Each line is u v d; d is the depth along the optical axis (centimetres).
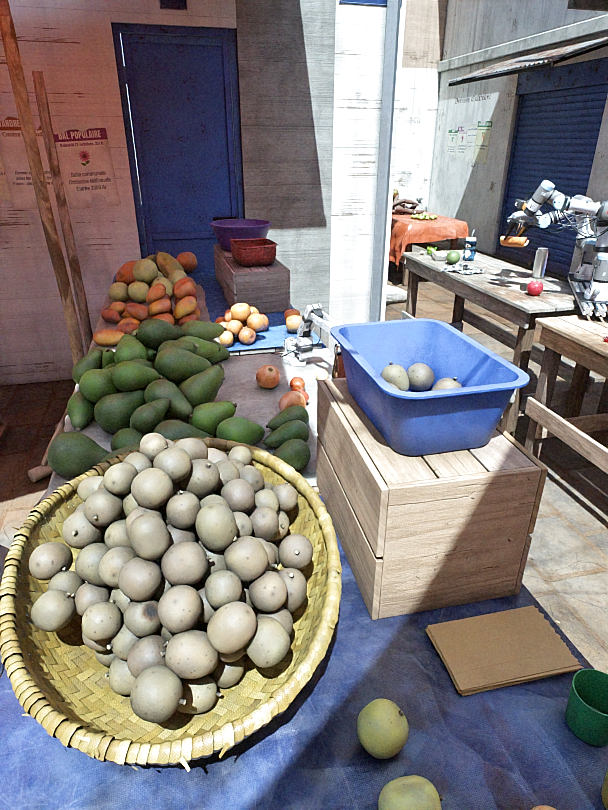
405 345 112.8
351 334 109.3
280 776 68.9
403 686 80.4
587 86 601.9
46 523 98.5
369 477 85.1
